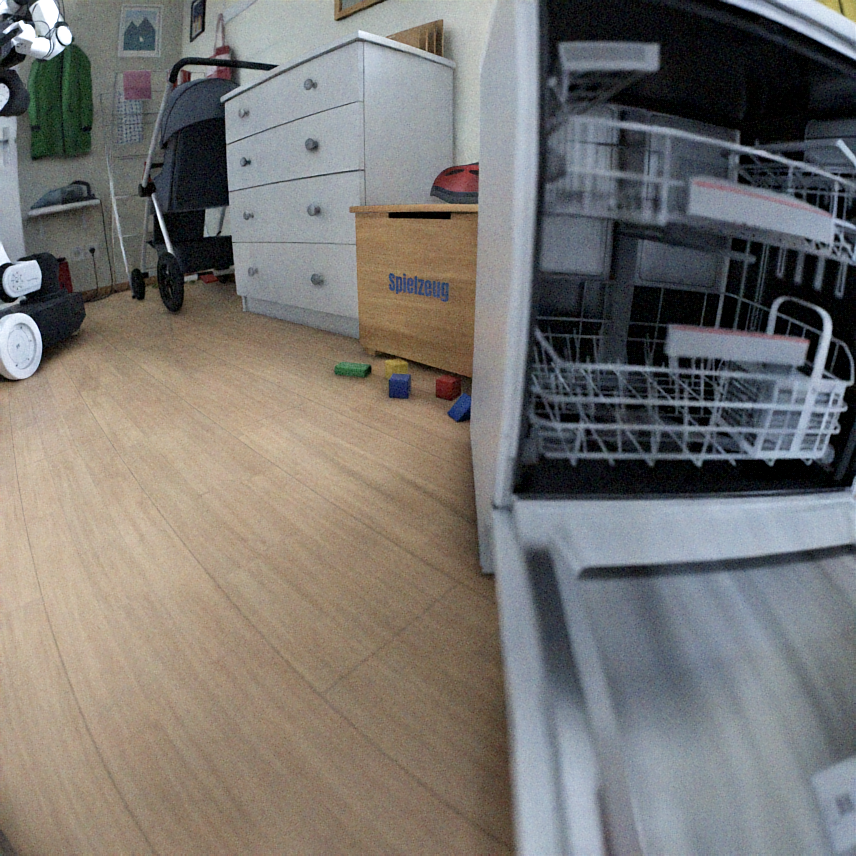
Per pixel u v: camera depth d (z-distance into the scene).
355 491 0.642
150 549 0.512
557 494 0.383
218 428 0.819
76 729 0.281
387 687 0.364
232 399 0.945
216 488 0.641
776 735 0.175
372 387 1.000
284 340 1.356
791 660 0.218
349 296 1.271
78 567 0.467
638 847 0.139
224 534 0.548
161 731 0.301
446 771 0.292
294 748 0.305
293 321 1.563
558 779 0.173
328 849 0.231
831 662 0.207
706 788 0.160
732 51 0.271
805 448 0.399
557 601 0.280
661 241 0.444
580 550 0.335
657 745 0.189
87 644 0.369
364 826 0.250
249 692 0.350
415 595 0.466
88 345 1.413
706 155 0.523
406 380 0.927
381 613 0.443
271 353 1.238
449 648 0.403
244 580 0.477
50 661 0.339
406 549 0.533
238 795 0.262
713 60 0.305
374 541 0.545
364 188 1.123
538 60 0.259
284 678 0.367
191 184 1.769
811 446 0.377
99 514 0.567
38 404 0.932
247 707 0.336
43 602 0.407
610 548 0.334
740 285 0.565
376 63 1.008
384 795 0.273
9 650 0.335
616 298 0.609
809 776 0.143
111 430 0.808
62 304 1.343
